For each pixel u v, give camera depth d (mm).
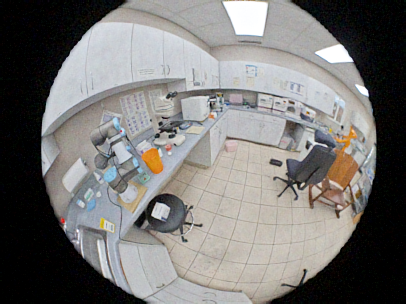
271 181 1406
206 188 1435
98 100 356
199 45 1298
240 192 1329
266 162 1804
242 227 879
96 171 421
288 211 883
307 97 1261
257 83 1710
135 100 727
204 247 694
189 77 992
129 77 381
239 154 2080
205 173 1694
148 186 488
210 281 271
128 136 756
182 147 821
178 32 704
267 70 1417
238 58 1691
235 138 2606
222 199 1261
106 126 257
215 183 1507
